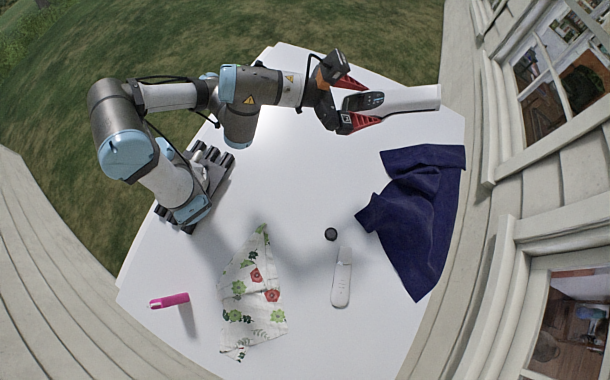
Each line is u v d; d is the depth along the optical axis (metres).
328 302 0.580
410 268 0.602
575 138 0.346
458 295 0.692
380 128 0.757
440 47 2.258
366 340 0.546
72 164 1.638
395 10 2.494
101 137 0.201
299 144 0.727
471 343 0.457
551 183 0.437
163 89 0.312
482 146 0.914
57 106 1.913
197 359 0.512
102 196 1.547
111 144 0.206
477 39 1.233
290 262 0.613
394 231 0.609
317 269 0.609
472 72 1.246
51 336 0.464
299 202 0.667
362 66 2.030
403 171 0.703
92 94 0.224
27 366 0.269
